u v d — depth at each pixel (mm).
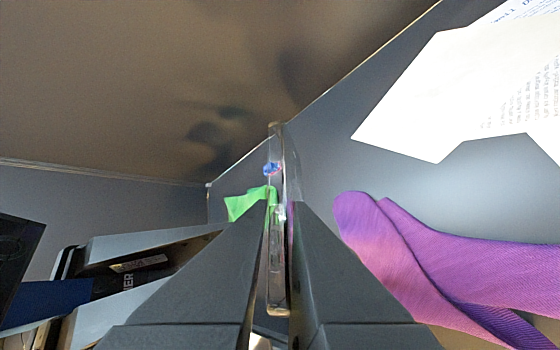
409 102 259
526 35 188
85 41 246
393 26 280
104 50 259
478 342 173
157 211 623
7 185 438
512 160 180
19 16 215
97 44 251
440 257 197
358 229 255
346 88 347
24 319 86
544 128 168
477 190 193
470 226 192
